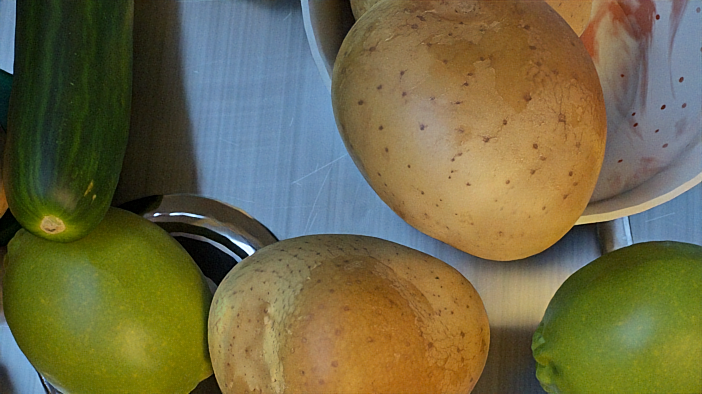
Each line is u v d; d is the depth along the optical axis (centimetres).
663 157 47.1
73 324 42.5
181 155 50.2
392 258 43.4
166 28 51.4
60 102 42.7
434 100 37.4
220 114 50.6
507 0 39.8
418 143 37.4
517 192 37.4
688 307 41.8
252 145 50.3
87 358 42.6
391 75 38.2
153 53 51.2
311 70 51.1
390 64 38.3
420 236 49.5
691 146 46.1
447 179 37.3
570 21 46.5
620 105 50.2
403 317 41.5
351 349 40.2
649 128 48.8
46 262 43.2
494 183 37.2
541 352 44.1
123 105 44.7
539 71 38.3
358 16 45.8
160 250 44.0
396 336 41.0
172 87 50.8
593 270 43.9
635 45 50.9
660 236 49.6
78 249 43.2
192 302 43.8
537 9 40.2
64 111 42.5
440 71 37.8
